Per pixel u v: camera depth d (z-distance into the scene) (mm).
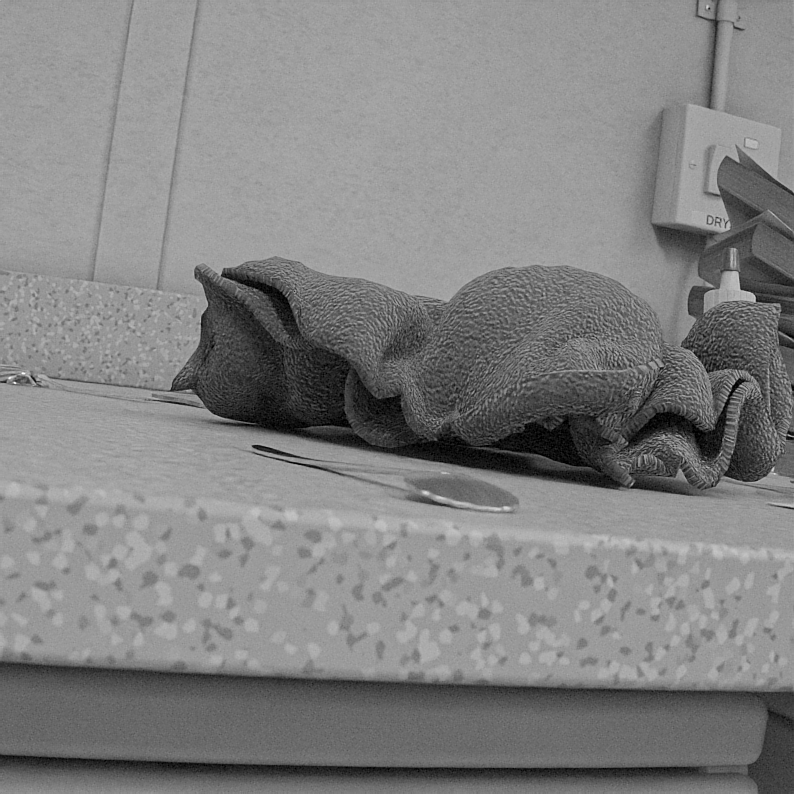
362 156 990
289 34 962
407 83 997
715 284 1014
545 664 308
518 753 399
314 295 541
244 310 562
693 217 1055
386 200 999
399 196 1002
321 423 579
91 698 353
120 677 358
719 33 1077
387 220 1001
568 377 467
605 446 487
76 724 352
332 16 972
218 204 956
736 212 914
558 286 517
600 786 410
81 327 912
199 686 365
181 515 275
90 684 353
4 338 894
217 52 945
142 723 358
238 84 952
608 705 409
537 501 385
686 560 319
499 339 507
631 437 514
